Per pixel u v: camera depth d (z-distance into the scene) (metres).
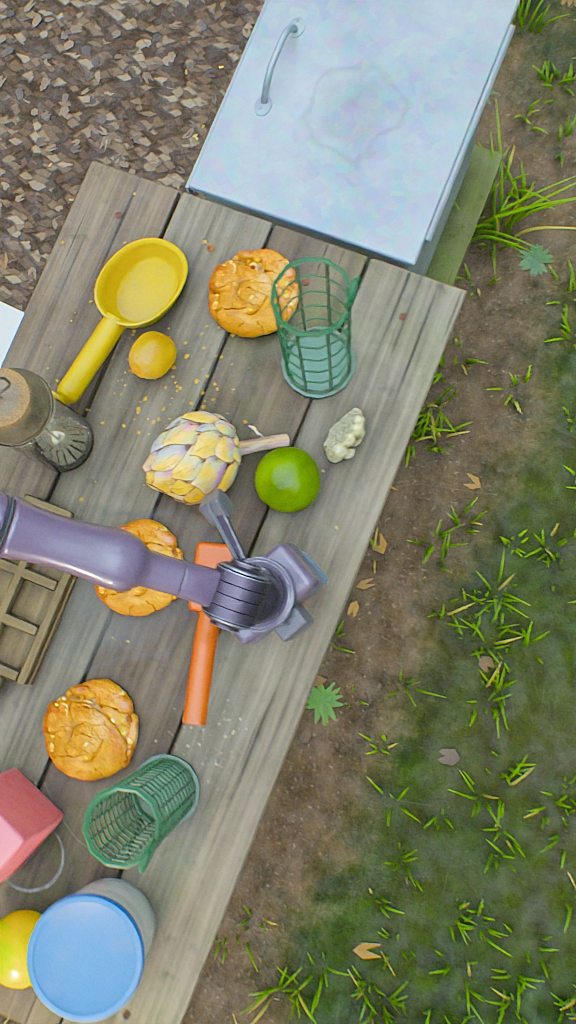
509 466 1.720
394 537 1.718
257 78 1.274
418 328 1.013
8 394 0.835
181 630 0.985
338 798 1.659
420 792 1.650
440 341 1.009
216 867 0.947
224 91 1.876
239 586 0.749
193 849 0.951
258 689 0.970
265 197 1.248
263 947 1.632
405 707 1.673
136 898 0.916
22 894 0.958
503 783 1.640
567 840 1.617
